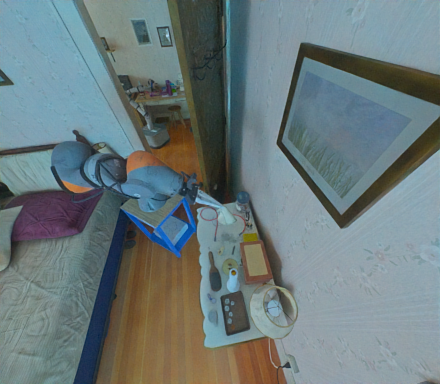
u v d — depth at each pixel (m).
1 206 1.493
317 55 0.393
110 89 1.205
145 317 1.457
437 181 0.243
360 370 0.467
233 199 2.130
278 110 0.653
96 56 1.060
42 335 0.884
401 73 0.244
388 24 0.266
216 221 1.197
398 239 0.308
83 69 1.106
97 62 1.082
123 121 1.388
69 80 1.133
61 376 0.891
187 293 1.570
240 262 1.000
